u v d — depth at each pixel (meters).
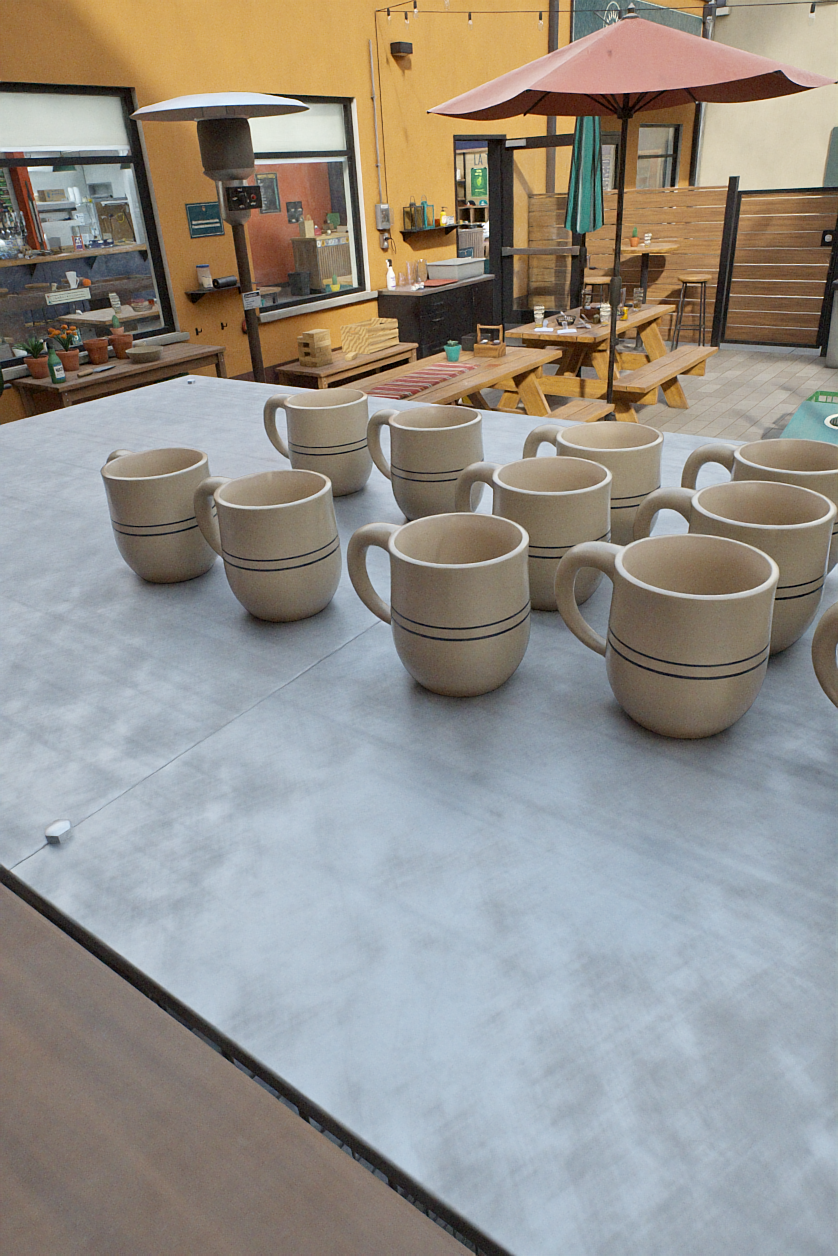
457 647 0.479
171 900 0.379
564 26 8.939
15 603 0.668
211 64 5.621
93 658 0.581
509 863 0.387
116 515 0.654
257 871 0.392
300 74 6.246
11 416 5.101
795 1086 0.287
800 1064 0.294
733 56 3.948
